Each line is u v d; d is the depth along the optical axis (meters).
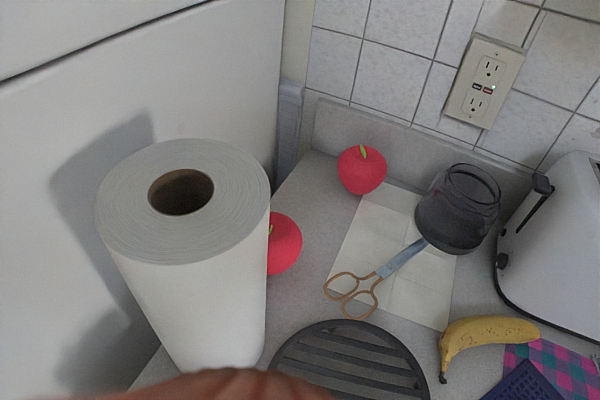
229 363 0.291
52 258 0.239
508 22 0.375
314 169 0.588
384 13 0.438
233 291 0.208
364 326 0.376
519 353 0.378
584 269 0.328
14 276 0.211
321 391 0.052
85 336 0.304
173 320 0.213
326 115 0.570
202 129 0.382
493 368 0.364
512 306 0.416
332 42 0.498
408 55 0.462
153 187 0.207
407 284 0.441
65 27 0.185
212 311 0.210
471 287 0.446
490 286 0.450
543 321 0.399
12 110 0.175
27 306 0.229
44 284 0.239
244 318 0.246
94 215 0.182
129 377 0.410
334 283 0.433
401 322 0.402
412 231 0.509
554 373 0.361
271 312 0.396
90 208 0.263
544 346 0.386
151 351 0.447
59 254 0.245
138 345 0.408
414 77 0.479
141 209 0.189
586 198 0.313
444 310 0.417
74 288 0.272
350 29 0.473
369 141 0.566
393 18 0.437
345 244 0.479
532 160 0.471
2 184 0.184
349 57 0.503
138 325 0.394
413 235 0.504
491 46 0.387
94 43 0.217
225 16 0.335
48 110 0.196
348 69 0.516
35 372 0.255
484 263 0.478
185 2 0.273
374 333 0.374
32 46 0.172
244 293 0.221
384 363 0.363
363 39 0.478
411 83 0.487
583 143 0.420
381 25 0.450
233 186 0.210
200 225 0.186
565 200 0.337
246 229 0.188
